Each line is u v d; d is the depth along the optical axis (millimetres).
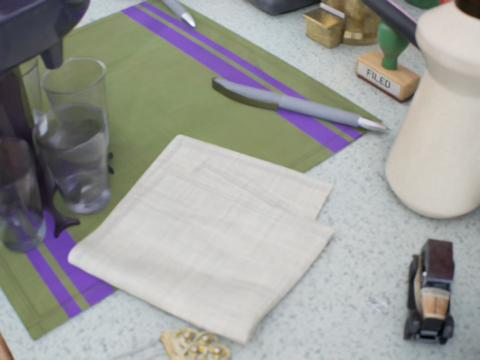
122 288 314
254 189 371
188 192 368
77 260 324
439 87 305
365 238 347
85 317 306
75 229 351
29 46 255
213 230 345
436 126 315
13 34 243
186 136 412
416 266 308
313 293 318
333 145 407
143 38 520
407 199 349
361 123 413
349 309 310
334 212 363
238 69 478
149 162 396
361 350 290
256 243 338
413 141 333
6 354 286
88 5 292
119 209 358
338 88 461
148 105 443
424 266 307
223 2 575
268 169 386
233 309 298
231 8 565
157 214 354
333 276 326
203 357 287
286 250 333
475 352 284
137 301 315
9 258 333
